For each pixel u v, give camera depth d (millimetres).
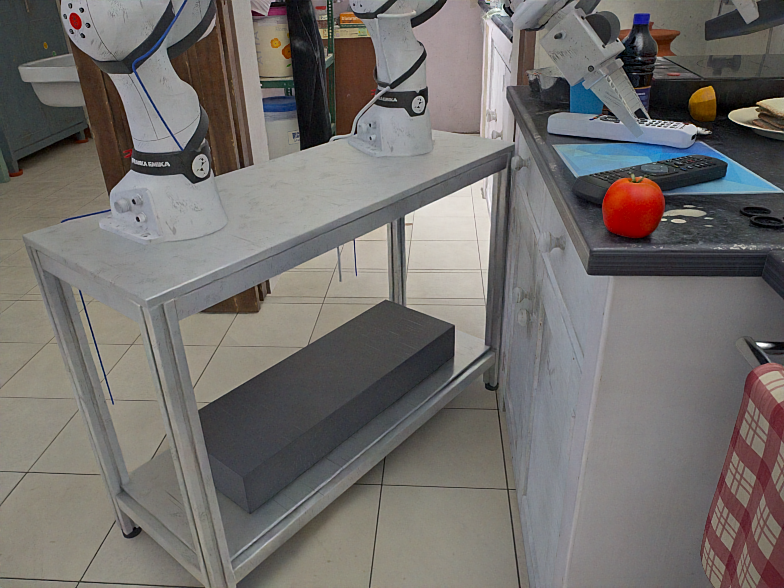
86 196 3526
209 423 1330
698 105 995
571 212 681
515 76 2000
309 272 2556
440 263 2594
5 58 3783
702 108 992
